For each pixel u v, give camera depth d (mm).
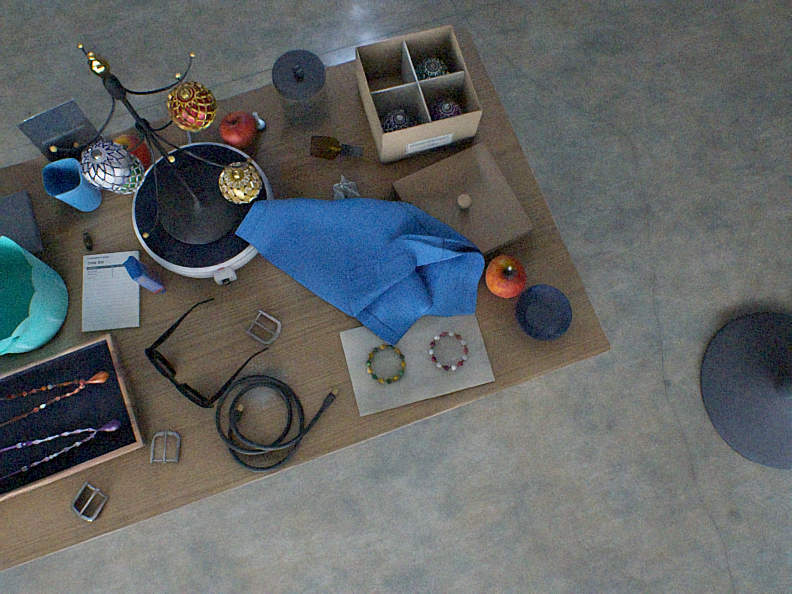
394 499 1693
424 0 2084
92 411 989
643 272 1866
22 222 1047
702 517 1697
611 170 1945
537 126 1977
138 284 1037
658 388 1782
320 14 2062
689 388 1783
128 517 955
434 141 1073
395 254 1022
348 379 1014
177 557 1645
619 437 1746
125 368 1011
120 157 772
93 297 1030
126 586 1625
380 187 1097
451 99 1077
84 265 1043
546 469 1721
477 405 1760
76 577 1627
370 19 2061
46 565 1633
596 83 2020
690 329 1826
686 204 1923
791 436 1726
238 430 976
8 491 956
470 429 1743
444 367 1012
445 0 2086
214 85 1990
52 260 1052
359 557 1655
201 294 1043
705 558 1671
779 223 1914
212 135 1115
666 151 1966
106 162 760
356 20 2059
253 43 2030
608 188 1930
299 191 1092
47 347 1016
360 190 1095
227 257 1014
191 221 1021
